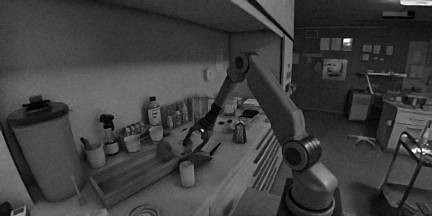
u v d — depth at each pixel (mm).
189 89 1334
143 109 991
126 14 800
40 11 497
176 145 874
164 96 1122
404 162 2071
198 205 489
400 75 2179
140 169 651
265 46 1611
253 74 477
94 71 718
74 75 646
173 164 646
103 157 683
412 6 2239
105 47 743
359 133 2996
